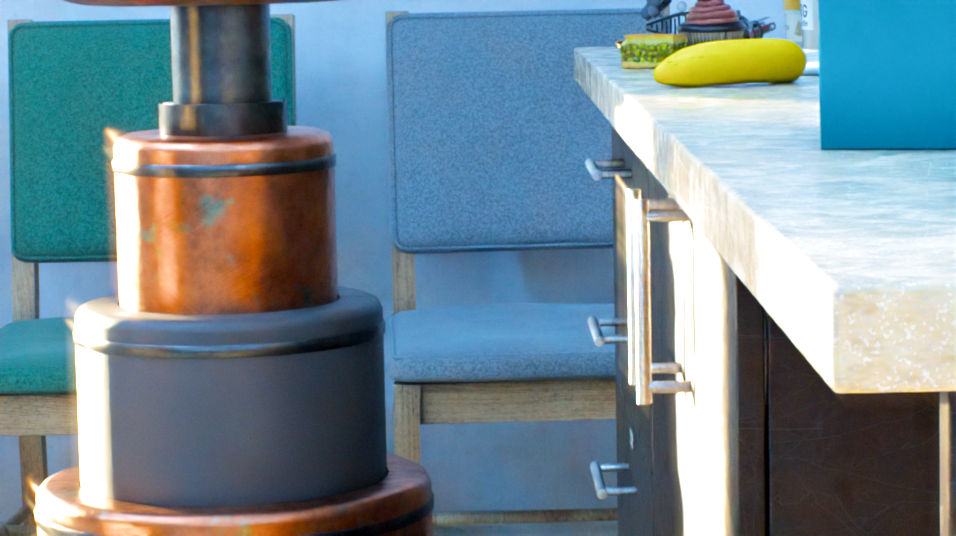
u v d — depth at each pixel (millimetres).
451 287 4372
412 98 4166
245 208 2679
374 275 4369
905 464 1747
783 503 1749
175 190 2681
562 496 4410
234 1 2627
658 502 2493
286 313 2682
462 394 3765
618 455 3152
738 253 1296
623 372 3013
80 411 2759
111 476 2706
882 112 1564
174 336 2650
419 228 4165
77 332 2751
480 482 4406
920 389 973
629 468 2939
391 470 2823
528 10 4325
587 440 4400
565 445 4401
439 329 3930
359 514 2670
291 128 2806
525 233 4171
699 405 2025
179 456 2662
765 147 1604
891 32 1557
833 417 1744
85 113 4137
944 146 1557
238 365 2649
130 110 4136
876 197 1287
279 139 2693
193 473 2661
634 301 2179
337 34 4326
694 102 2055
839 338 970
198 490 2662
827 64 1569
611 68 2621
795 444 1745
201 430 2655
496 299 4374
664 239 2345
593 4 4325
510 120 4168
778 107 1974
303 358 2670
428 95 4164
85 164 4139
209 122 2712
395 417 3756
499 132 4168
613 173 2781
